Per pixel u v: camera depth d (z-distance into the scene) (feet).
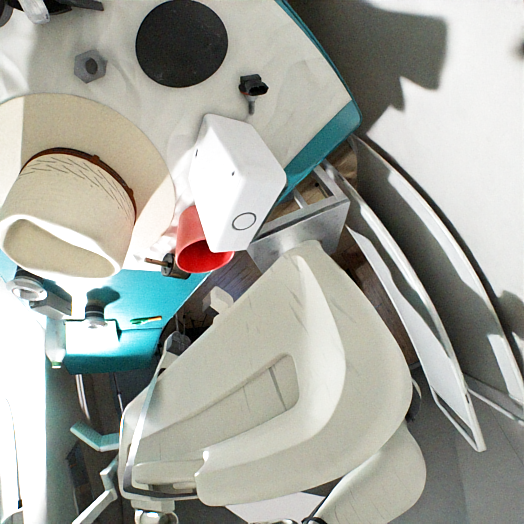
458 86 0.372
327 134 0.940
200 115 0.635
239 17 0.327
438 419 3.717
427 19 0.232
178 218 1.094
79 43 0.198
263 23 0.362
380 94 1.030
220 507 3.208
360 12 0.404
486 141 0.439
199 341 0.270
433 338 1.597
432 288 2.290
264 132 0.814
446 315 2.056
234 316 0.246
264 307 0.216
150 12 0.219
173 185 0.884
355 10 0.410
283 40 0.436
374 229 2.194
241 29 0.369
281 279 0.224
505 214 0.567
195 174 0.765
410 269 1.695
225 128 0.570
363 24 0.472
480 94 0.304
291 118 0.783
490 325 1.076
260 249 2.058
